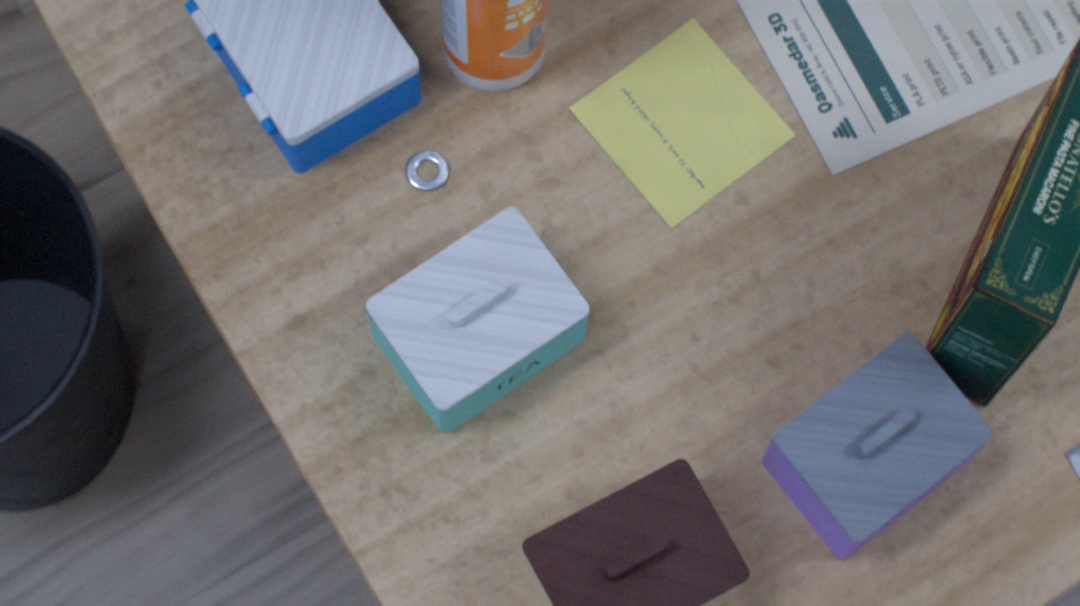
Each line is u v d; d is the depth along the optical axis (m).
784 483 0.934
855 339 0.965
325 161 0.985
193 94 0.994
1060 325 0.969
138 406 1.873
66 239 1.757
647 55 1.004
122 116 0.990
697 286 0.971
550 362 0.956
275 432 1.869
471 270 0.926
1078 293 0.974
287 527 1.844
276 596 1.825
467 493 0.940
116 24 1.004
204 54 1.000
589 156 0.988
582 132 0.992
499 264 0.927
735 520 0.939
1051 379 0.961
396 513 0.937
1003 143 0.995
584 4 1.011
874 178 0.988
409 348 0.915
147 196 0.978
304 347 0.958
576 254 0.974
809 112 0.997
